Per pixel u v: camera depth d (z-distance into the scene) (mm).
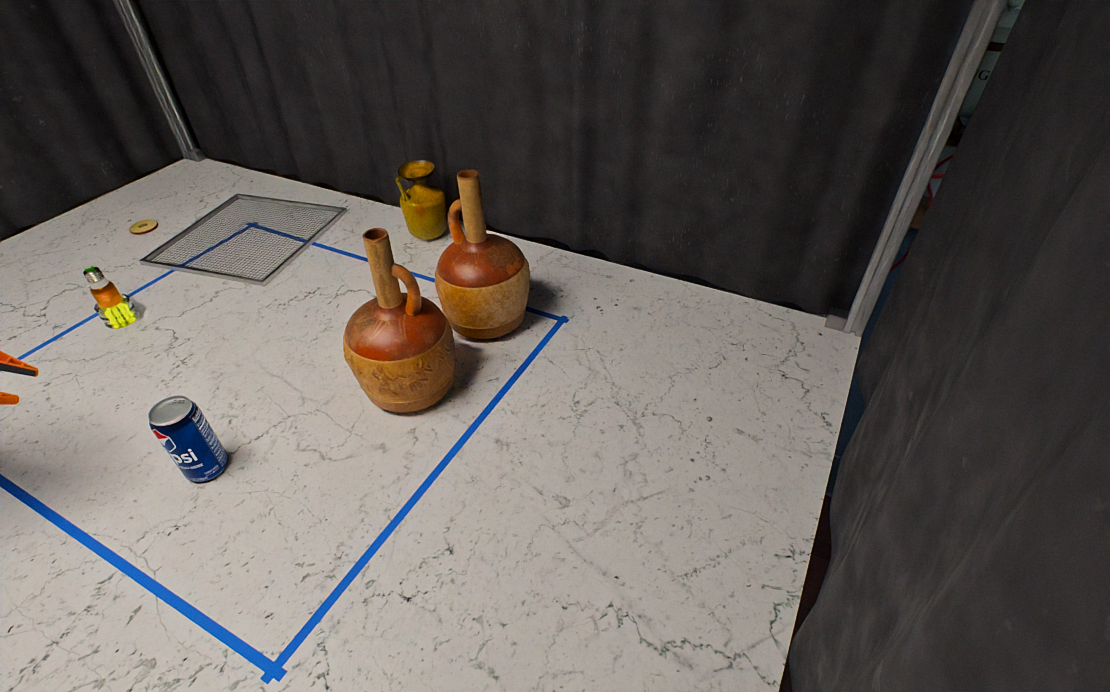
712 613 666
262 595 702
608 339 1019
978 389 336
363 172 1415
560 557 723
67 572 733
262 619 680
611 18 933
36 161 1372
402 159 1328
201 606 695
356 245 1279
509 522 762
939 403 444
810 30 800
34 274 1243
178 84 1530
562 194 1179
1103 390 220
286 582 713
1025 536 219
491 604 683
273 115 1452
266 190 1492
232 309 1124
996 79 624
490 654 643
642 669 626
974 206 527
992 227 454
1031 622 210
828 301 1029
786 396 906
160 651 658
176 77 1516
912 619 321
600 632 655
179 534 767
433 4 1052
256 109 1445
